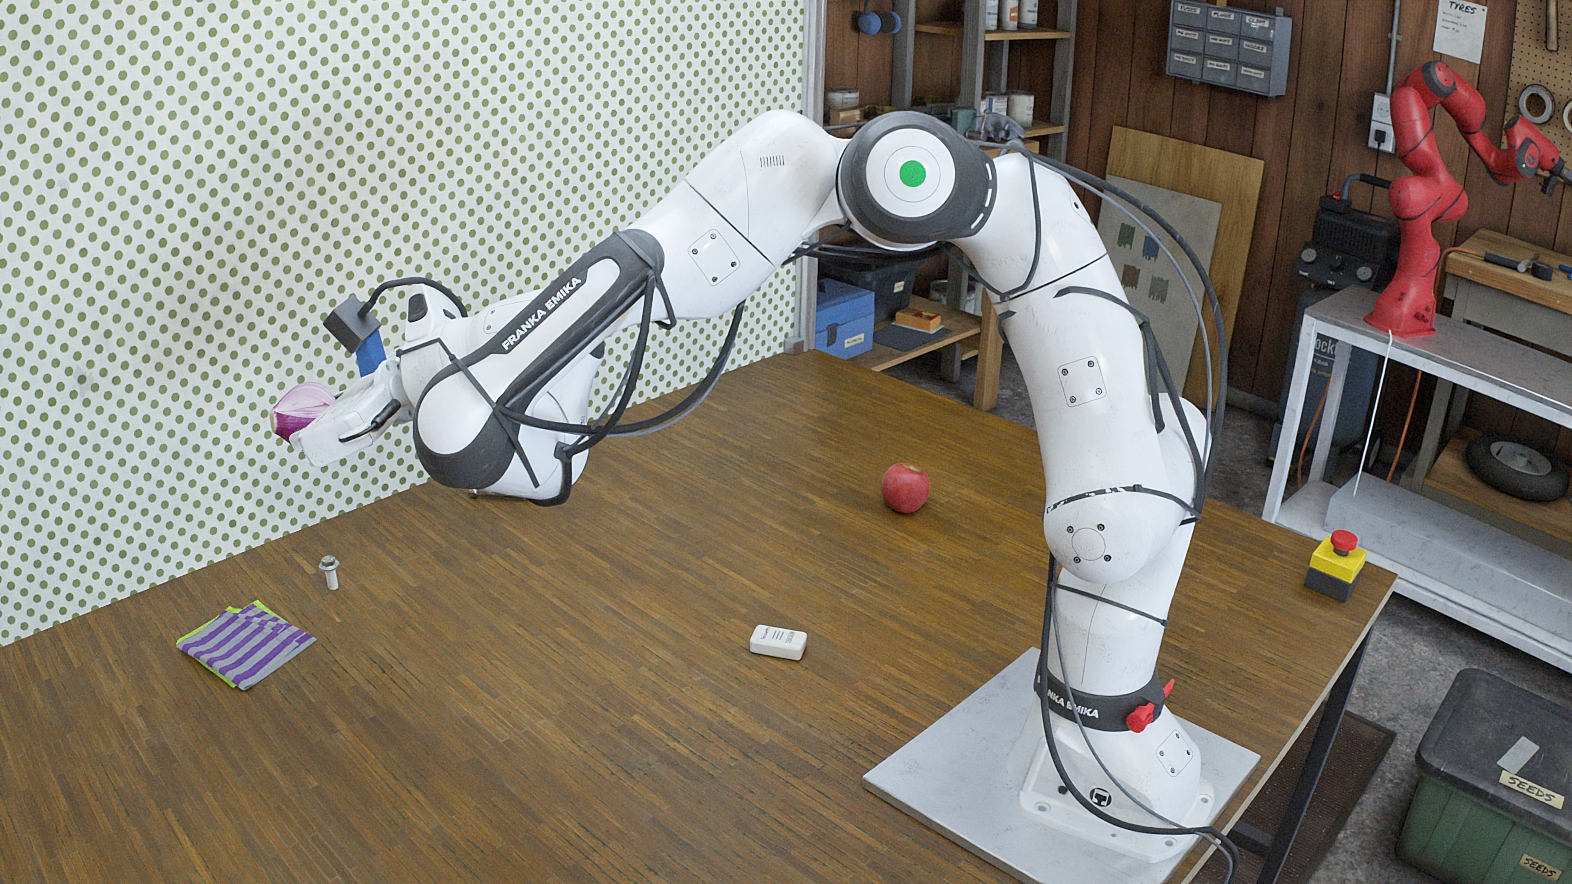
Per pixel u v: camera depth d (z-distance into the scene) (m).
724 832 1.052
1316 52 3.314
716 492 1.674
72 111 1.104
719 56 1.828
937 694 1.254
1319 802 2.081
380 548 1.499
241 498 1.447
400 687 1.230
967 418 1.931
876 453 1.802
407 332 1.019
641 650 1.319
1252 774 1.112
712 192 0.907
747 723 1.204
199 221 1.281
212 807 1.020
